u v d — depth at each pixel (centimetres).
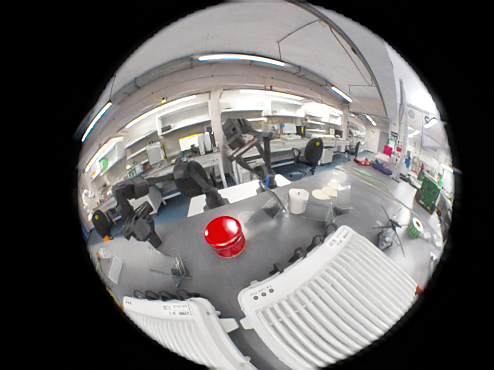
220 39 50.0
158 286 11.6
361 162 83.4
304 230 32.4
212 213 41.6
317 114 322.5
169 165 139.9
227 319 9.6
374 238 22.6
